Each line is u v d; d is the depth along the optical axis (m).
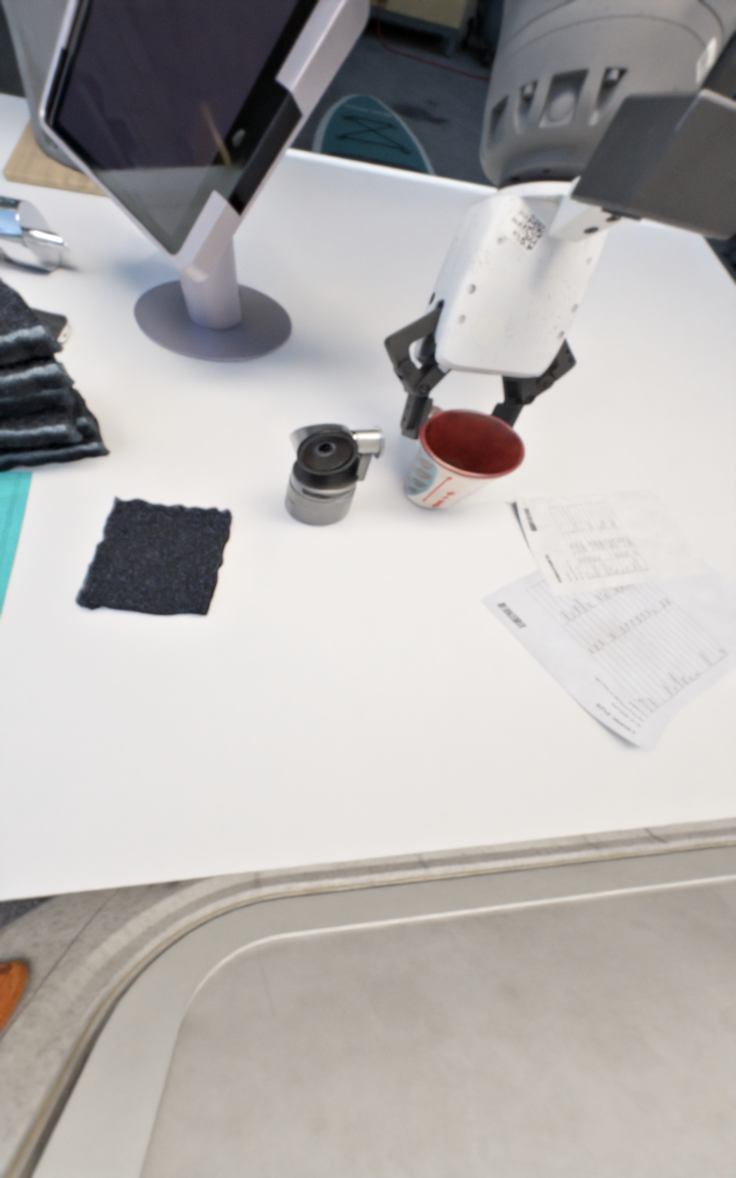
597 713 0.314
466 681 0.310
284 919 0.304
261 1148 0.162
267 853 0.246
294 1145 0.162
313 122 2.097
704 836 0.423
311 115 2.125
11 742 0.247
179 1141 0.165
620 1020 0.216
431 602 0.332
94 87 0.269
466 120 2.427
